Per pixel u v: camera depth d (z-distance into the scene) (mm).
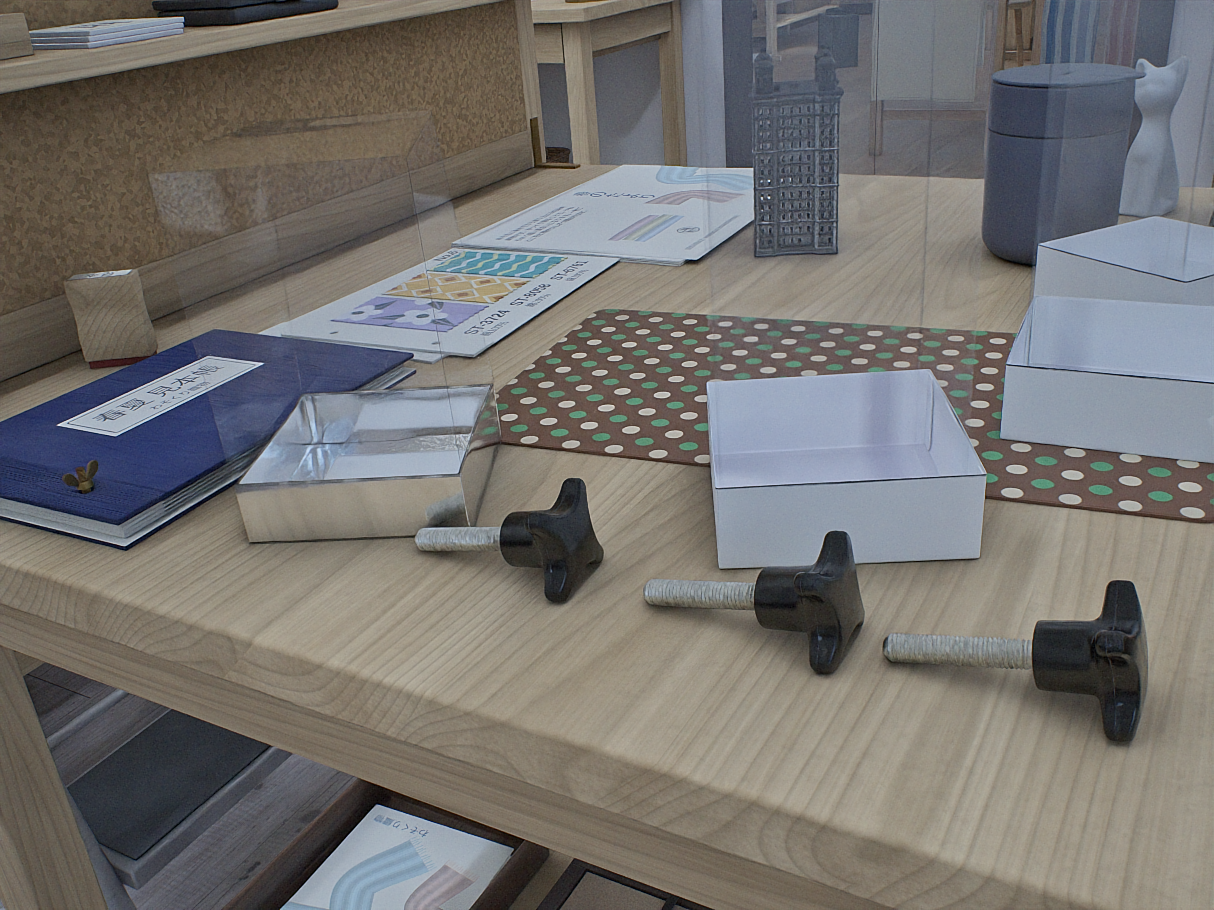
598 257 859
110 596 471
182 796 1097
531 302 772
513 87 1144
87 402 631
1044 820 319
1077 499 477
